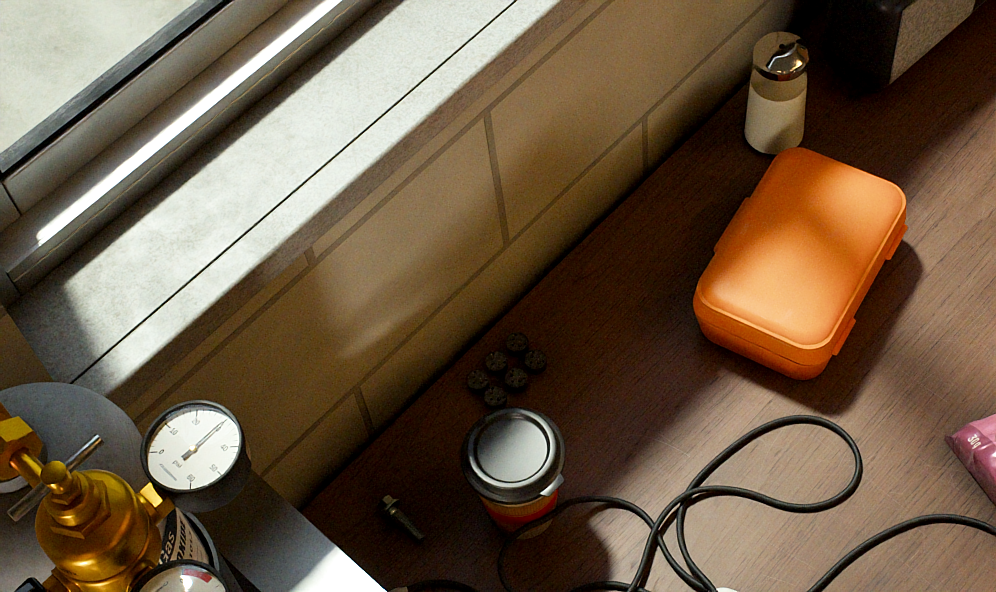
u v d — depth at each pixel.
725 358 1.467
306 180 1.169
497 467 1.294
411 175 1.281
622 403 1.451
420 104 1.198
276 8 1.236
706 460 1.412
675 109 1.599
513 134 1.371
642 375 1.466
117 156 1.173
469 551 1.385
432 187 1.317
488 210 1.416
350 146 1.182
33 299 1.131
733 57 1.635
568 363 1.480
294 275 1.232
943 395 1.426
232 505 1.263
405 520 1.391
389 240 1.313
